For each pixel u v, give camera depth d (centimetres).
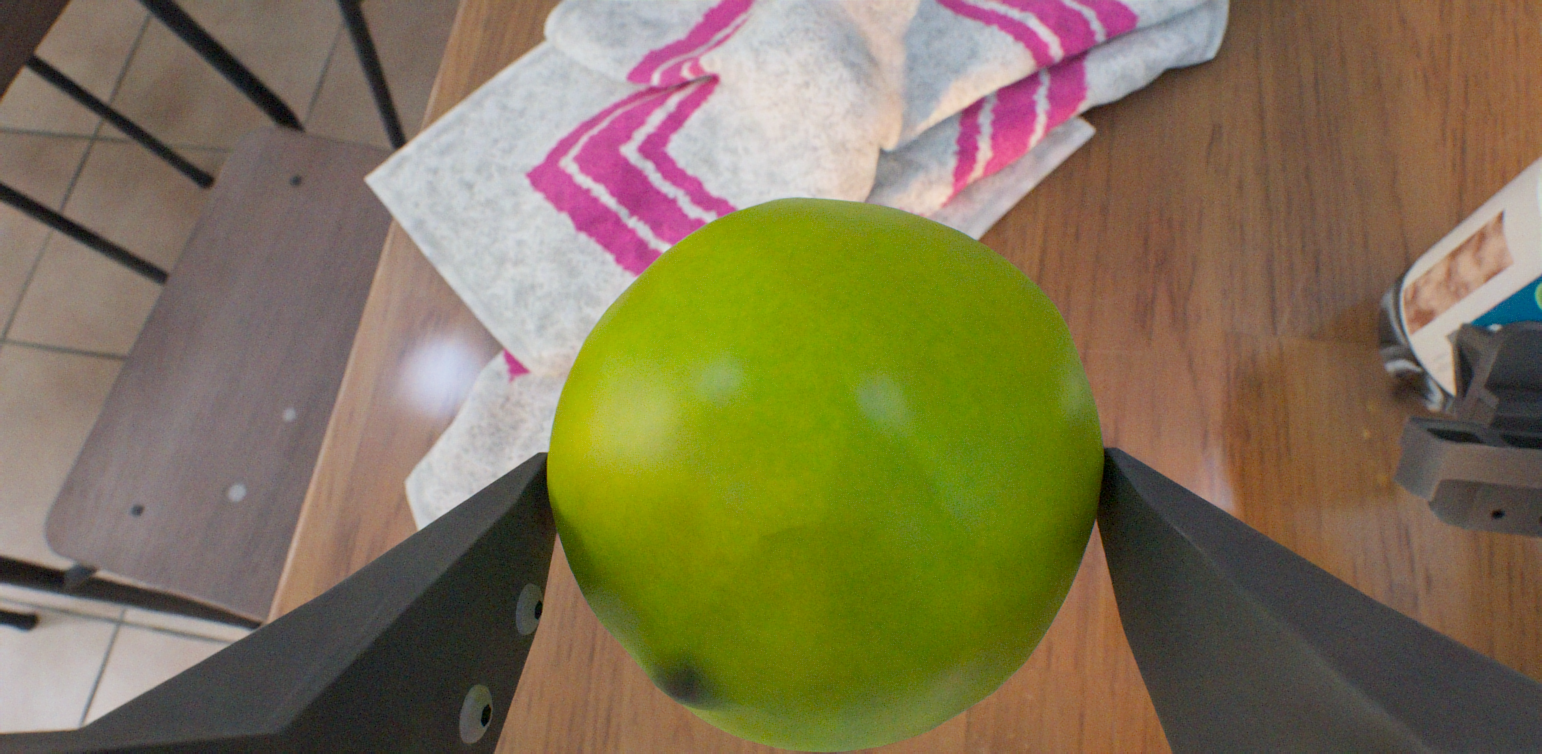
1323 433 38.7
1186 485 38.6
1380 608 8.4
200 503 75.3
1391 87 43.6
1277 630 8.3
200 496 75.5
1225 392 39.7
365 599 9.3
